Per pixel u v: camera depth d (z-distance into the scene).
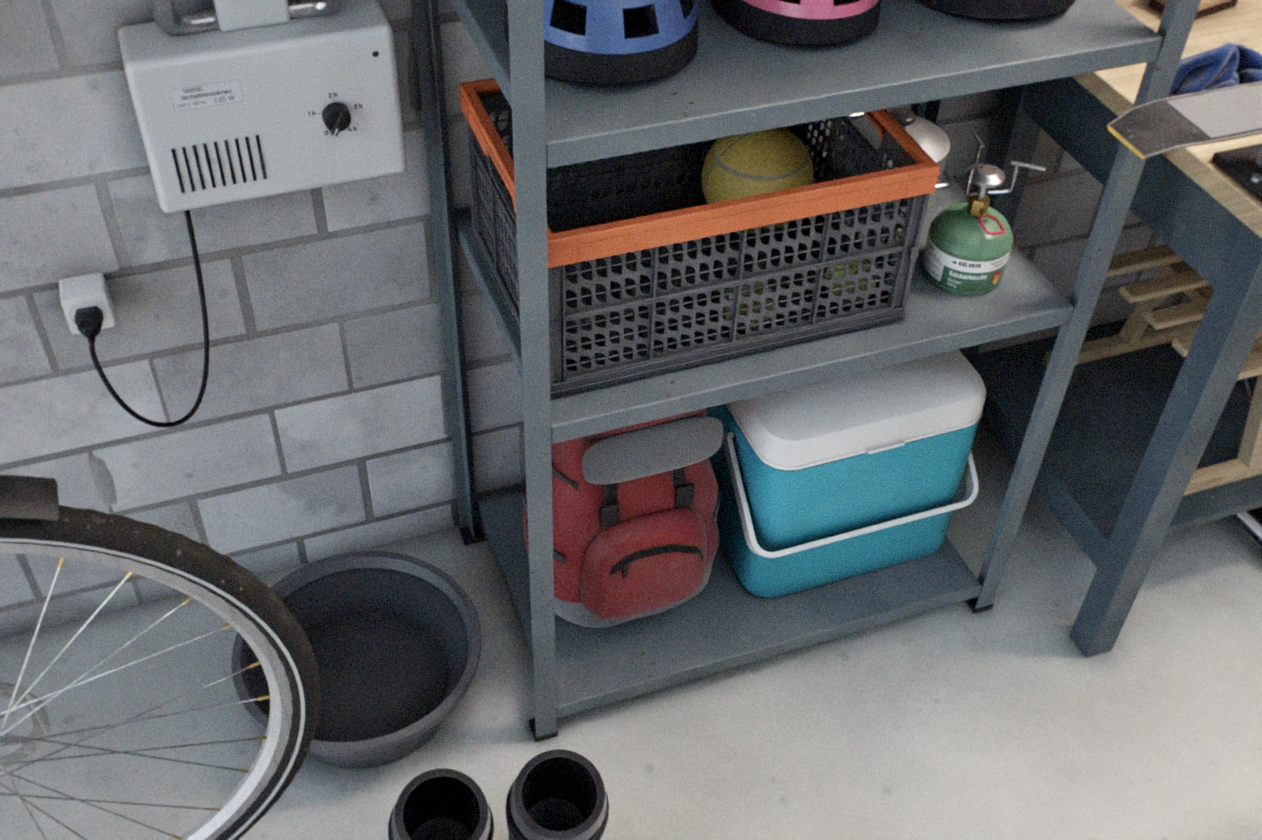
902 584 2.128
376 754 1.891
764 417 1.879
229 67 1.493
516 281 1.632
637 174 1.822
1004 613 2.180
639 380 1.611
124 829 1.866
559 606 1.984
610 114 1.326
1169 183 1.704
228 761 1.947
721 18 1.477
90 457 1.917
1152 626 2.168
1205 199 1.649
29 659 2.068
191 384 1.893
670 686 2.061
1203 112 1.442
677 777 1.946
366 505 2.178
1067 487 2.083
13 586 2.031
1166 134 1.411
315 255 1.819
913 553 2.134
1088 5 1.521
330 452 2.071
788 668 2.090
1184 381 1.749
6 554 1.985
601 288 1.725
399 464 2.140
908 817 1.908
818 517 1.979
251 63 1.499
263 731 1.985
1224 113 1.442
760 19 1.424
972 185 2.163
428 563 2.058
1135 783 1.957
